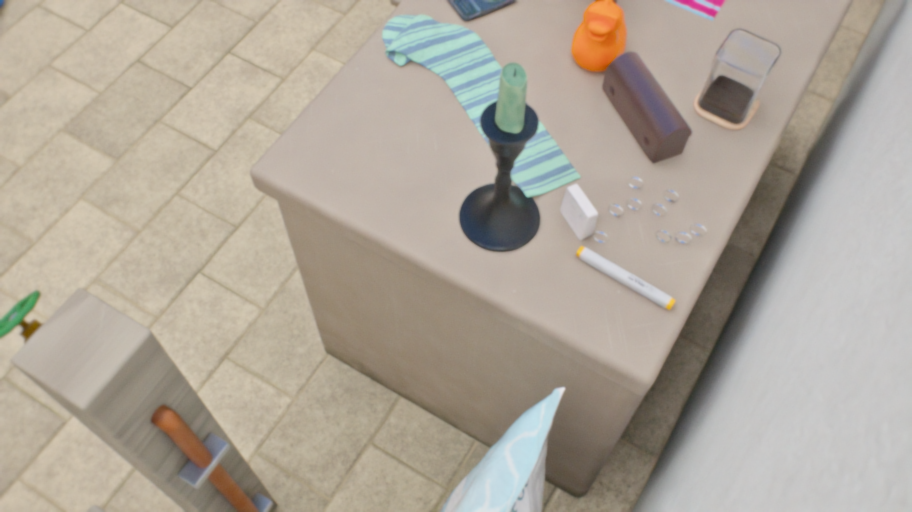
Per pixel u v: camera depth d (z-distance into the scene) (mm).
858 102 1215
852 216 700
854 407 388
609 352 892
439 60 1093
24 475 1363
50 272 1551
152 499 1346
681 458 1026
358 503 1348
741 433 673
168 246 1581
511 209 944
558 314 914
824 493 363
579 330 905
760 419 620
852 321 489
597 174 1008
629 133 1040
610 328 906
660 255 953
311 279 1212
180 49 1831
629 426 1417
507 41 1114
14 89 1768
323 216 987
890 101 856
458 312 1020
